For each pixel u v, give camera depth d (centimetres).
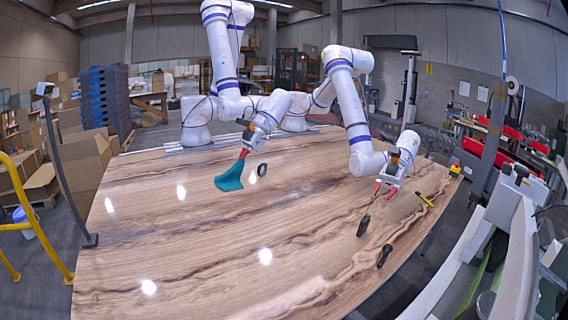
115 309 27.8
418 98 689.2
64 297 61.2
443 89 578.2
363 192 82.1
